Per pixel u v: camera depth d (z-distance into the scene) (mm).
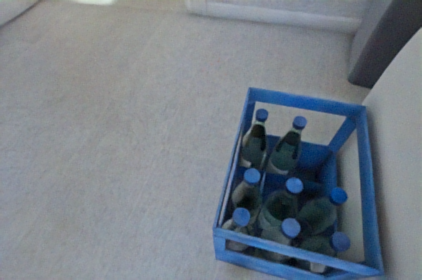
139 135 938
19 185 838
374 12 940
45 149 917
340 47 1189
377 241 384
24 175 858
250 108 623
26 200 806
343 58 1143
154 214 767
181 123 963
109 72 1144
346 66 1112
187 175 837
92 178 843
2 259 713
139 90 1072
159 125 961
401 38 836
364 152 489
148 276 672
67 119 994
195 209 771
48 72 1162
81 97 1060
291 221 442
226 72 1117
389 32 833
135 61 1181
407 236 354
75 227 752
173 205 780
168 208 776
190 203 782
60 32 1345
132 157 884
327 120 946
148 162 871
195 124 958
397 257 366
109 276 674
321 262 397
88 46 1263
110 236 734
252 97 603
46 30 1359
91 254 707
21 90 1099
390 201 405
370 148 513
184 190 807
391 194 406
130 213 771
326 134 910
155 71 1137
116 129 957
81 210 782
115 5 1485
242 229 475
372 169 486
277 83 1066
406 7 774
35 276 682
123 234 736
